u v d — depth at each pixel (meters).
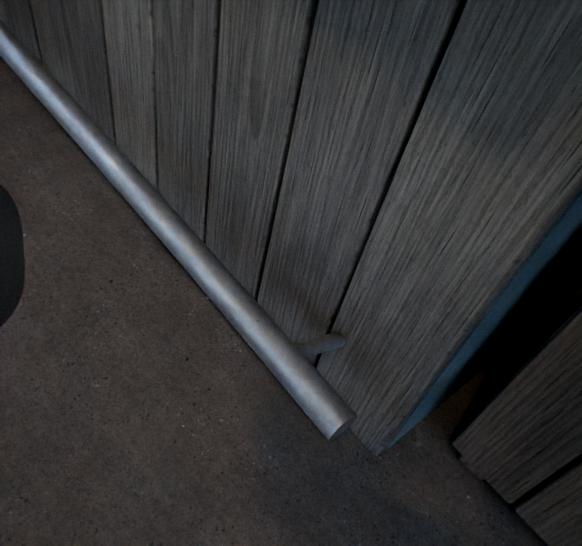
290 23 0.532
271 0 0.540
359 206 0.560
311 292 0.697
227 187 0.753
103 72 0.915
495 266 0.460
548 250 0.483
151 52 0.766
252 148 0.667
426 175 0.477
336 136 0.545
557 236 0.462
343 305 0.653
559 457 0.597
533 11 0.362
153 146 0.884
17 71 0.829
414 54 0.440
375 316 0.613
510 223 0.433
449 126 0.440
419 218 0.503
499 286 0.468
